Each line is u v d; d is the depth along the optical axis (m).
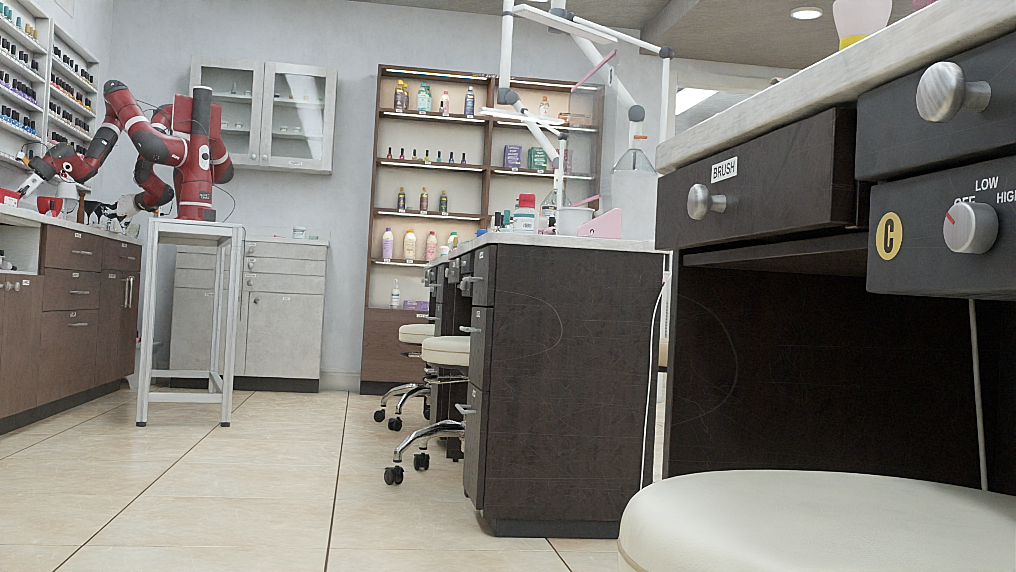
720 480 0.653
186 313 5.406
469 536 2.356
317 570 1.996
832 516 0.543
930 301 1.073
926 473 1.069
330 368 5.812
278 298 5.487
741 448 1.036
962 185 0.509
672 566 0.530
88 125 5.130
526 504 2.356
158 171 5.676
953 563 0.474
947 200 0.521
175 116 4.115
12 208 3.271
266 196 5.771
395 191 5.880
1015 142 0.462
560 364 2.374
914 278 0.548
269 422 4.228
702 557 0.513
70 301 4.006
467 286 2.866
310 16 5.827
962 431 1.077
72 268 4.008
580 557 2.213
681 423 1.026
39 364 3.660
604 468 2.388
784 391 1.045
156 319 5.662
